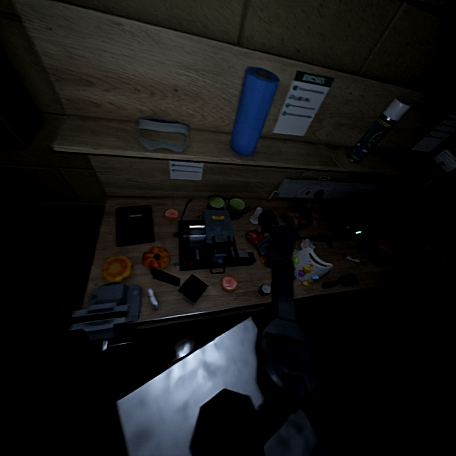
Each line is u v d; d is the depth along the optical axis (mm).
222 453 409
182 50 522
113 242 803
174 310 712
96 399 1135
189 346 1380
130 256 786
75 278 1254
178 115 663
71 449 1015
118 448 1052
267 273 880
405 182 1252
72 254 1361
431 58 663
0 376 1102
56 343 1233
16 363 1145
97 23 456
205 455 505
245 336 690
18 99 529
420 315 1954
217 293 781
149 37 490
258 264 896
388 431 1360
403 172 887
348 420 1345
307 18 525
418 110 807
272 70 597
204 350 640
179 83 585
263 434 366
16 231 1059
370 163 864
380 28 570
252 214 1059
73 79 535
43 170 776
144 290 727
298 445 562
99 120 619
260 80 498
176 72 561
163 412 539
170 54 525
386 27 570
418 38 607
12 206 906
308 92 670
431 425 1438
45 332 1250
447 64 689
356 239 1130
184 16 484
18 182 803
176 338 1389
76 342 1257
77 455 1008
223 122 711
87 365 1207
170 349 1346
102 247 782
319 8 512
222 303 764
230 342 670
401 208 1378
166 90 595
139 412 528
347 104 732
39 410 1065
